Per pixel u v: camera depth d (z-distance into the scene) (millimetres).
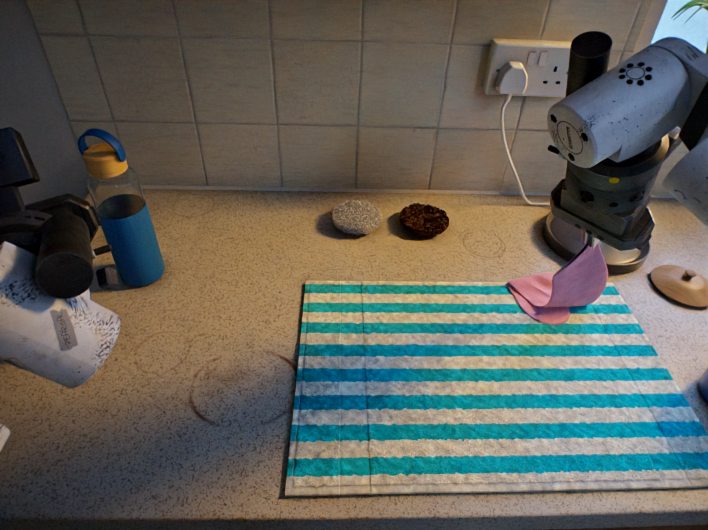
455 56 793
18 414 550
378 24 758
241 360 624
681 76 381
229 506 481
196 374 604
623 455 533
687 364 643
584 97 391
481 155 915
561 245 805
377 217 852
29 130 866
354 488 495
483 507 488
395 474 508
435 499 493
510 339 662
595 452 535
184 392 583
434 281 757
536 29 767
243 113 849
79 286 320
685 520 505
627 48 789
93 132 583
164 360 619
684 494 504
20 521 466
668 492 505
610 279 775
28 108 839
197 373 605
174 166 914
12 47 772
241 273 756
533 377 613
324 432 544
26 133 870
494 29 766
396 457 523
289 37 767
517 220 898
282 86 819
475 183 956
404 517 479
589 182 468
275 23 753
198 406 568
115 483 494
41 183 940
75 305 342
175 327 663
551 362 633
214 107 840
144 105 834
